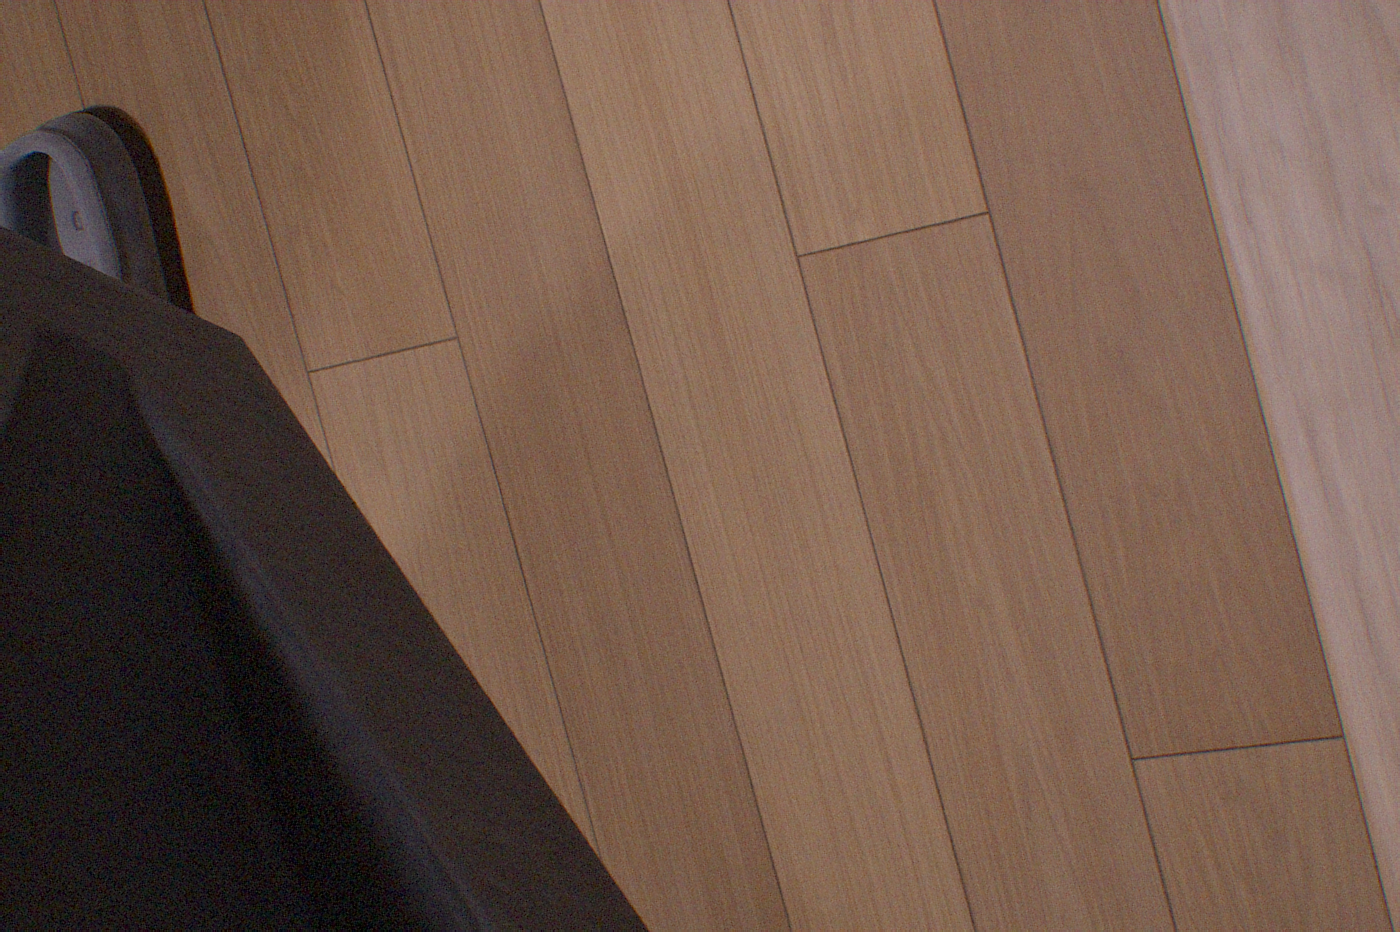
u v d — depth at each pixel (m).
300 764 0.074
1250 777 1.411
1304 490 0.377
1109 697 1.444
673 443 1.553
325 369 1.673
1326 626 0.379
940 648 1.490
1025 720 1.472
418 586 1.670
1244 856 1.422
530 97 1.556
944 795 1.508
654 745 1.602
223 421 0.082
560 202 1.560
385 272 1.634
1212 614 1.404
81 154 1.672
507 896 0.070
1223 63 0.370
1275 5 0.365
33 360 0.080
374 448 1.666
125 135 1.702
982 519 1.461
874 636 1.510
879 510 1.493
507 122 1.567
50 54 1.737
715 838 1.593
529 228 1.574
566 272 1.567
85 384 0.081
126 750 0.074
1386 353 0.367
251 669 0.076
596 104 1.534
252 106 1.661
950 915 1.521
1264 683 1.397
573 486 1.595
